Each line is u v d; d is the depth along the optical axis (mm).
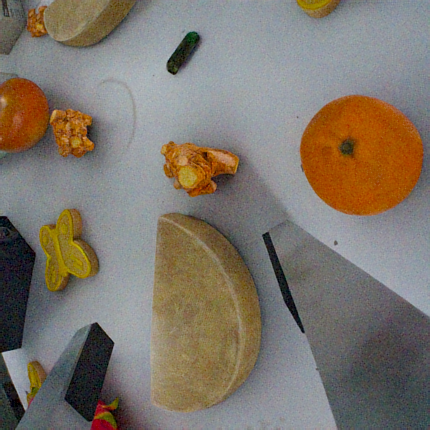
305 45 216
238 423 253
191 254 233
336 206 177
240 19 241
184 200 272
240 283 225
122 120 307
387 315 52
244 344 220
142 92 293
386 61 189
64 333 370
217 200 257
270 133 233
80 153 326
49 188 373
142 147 295
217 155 237
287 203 228
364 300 58
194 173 225
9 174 429
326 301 63
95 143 328
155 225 289
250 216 243
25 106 325
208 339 229
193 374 238
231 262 230
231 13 244
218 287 224
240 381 230
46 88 377
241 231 247
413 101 182
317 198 217
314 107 216
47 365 399
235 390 237
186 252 235
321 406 217
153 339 254
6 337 407
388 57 188
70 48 352
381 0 185
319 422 217
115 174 313
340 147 158
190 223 242
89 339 103
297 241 87
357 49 198
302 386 225
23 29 420
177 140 274
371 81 195
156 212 288
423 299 183
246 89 241
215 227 258
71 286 357
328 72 209
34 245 396
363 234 202
